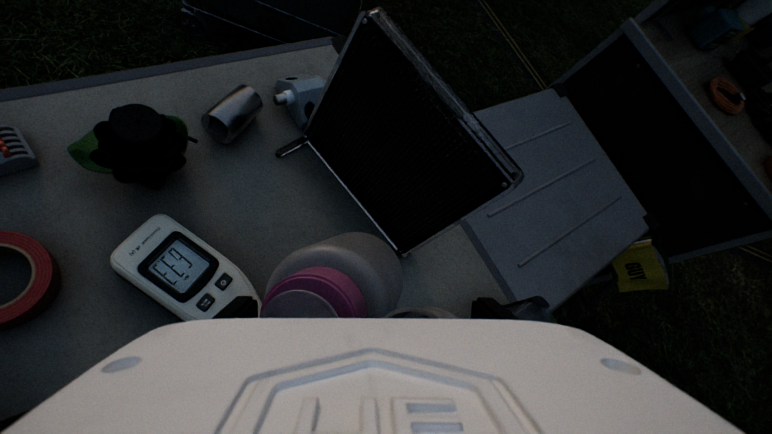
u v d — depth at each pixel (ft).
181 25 4.009
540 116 2.160
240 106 1.071
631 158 2.744
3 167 0.855
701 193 2.508
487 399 0.172
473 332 0.257
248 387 0.186
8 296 0.799
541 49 6.622
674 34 2.610
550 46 6.719
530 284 1.667
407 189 1.035
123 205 0.950
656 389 0.193
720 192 2.432
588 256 1.879
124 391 0.182
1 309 0.739
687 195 2.570
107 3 3.756
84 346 0.816
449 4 5.955
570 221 1.924
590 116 2.850
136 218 0.951
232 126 1.050
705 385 4.983
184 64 1.161
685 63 2.496
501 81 5.800
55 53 3.394
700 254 2.634
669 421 0.164
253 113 1.114
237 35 4.250
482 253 1.333
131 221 0.944
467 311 1.224
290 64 1.321
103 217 0.923
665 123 2.516
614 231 2.031
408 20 5.515
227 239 1.019
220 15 4.232
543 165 2.006
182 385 0.184
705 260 6.153
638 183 2.769
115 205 0.943
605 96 2.725
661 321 5.183
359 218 1.199
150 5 3.915
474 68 5.678
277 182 1.137
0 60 3.203
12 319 0.741
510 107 2.083
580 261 1.844
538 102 2.203
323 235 1.130
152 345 0.235
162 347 0.231
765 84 2.642
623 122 2.699
